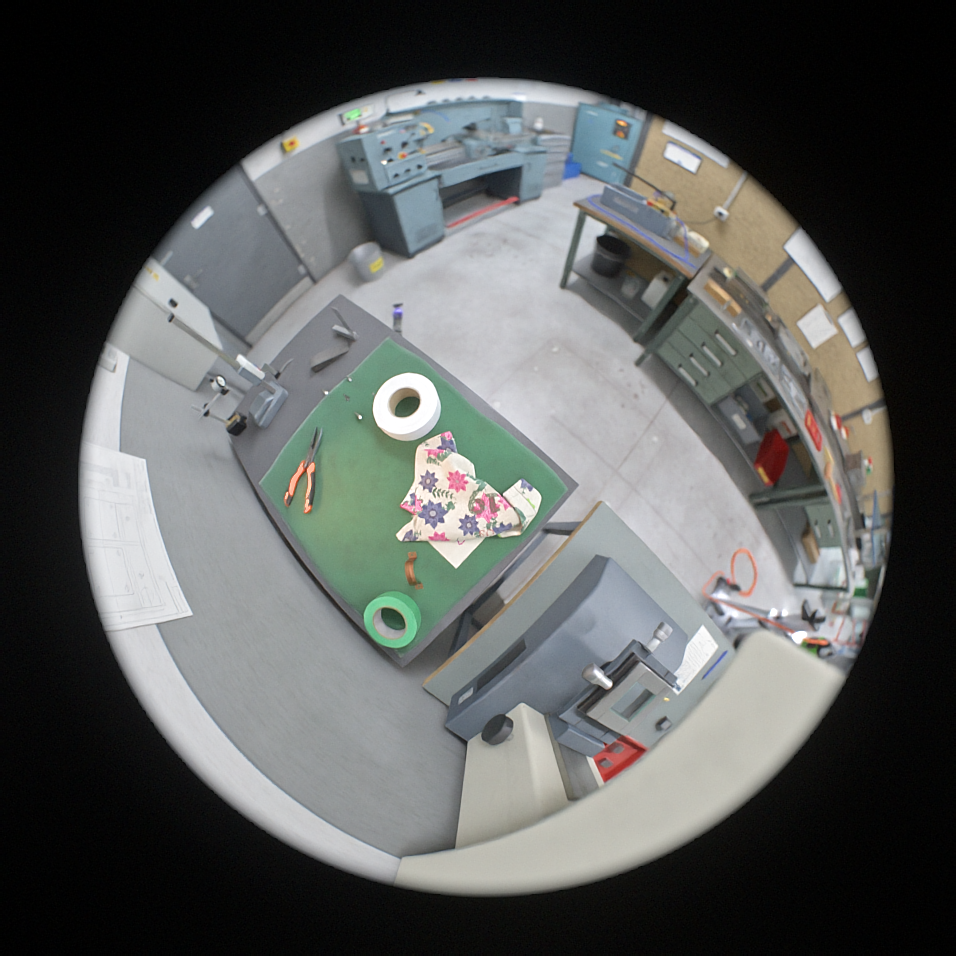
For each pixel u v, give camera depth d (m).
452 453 0.629
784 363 0.813
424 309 1.722
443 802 0.296
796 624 0.598
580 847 0.066
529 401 1.616
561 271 1.766
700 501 1.523
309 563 0.630
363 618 0.610
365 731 0.377
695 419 1.595
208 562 0.374
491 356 1.659
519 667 0.501
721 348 0.988
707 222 0.718
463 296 1.732
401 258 1.816
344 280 1.803
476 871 0.066
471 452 0.658
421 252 1.821
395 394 0.633
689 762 0.089
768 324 0.811
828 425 0.751
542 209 1.919
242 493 0.663
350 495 0.650
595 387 1.625
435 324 1.701
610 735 0.375
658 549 1.492
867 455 0.554
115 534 0.143
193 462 0.497
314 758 0.236
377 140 0.618
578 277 1.757
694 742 0.102
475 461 0.655
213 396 0.815
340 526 0.640
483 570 0.623
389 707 0.495
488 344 1.671
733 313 0.823
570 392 1.621
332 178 0.955
